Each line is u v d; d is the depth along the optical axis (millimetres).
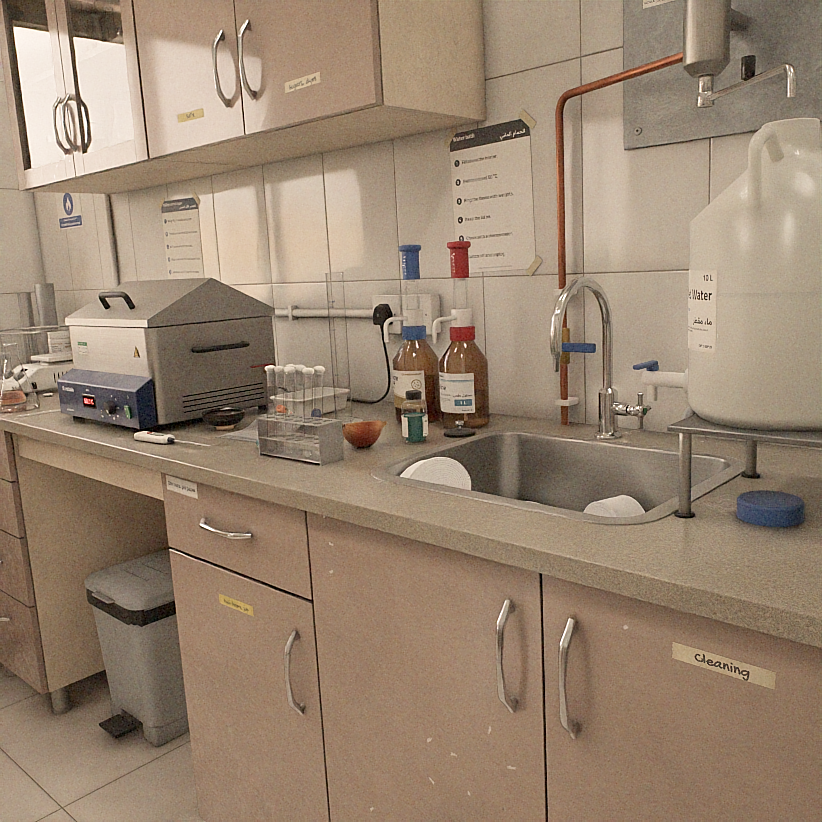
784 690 796
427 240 1831
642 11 1400
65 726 2264
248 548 1414
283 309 2208
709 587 808
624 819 956
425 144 1789
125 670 2165
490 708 1076
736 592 793
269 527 1359
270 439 1507
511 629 1027
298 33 1542
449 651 1111
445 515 1080
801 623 744
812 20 1225
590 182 1530
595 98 1495
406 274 1675
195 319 1796
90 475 1876
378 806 1281
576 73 1512
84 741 2186
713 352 977
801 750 794
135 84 1961
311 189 2069
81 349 1944
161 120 1910
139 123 1977
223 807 1637
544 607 985
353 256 2004
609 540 955
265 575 1392
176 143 1883
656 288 1475
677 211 1424
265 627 1419
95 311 1929
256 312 1915
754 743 827
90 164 2178
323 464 1392
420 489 1211
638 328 1512
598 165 1513
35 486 2198
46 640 2257
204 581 1538
